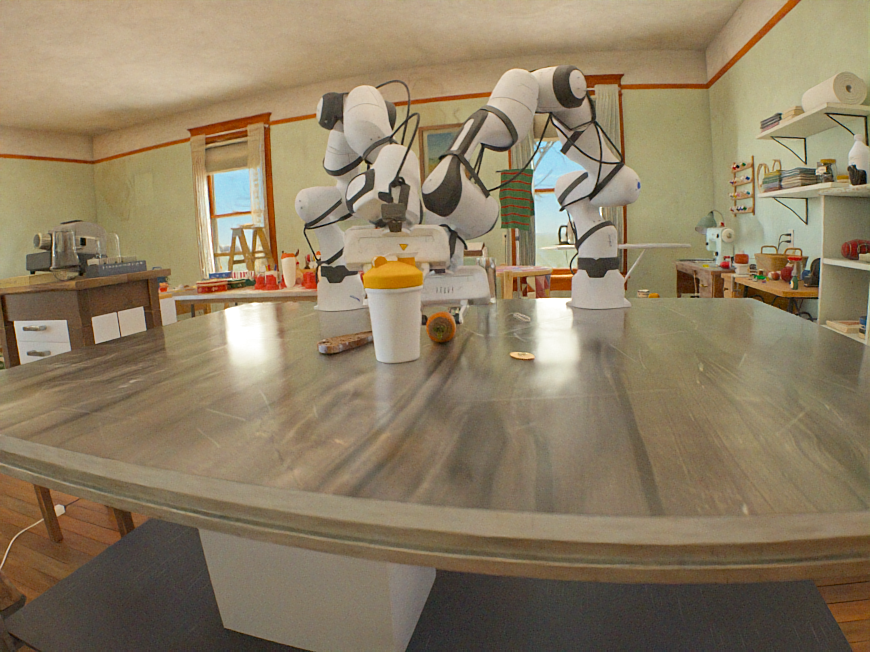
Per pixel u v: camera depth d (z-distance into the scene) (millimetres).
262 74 4327
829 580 1152
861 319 1454
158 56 3509
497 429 557
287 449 525
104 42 3035
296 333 1212
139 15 2752
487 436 539
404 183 946
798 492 355
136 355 1038
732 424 512
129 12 2679
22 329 2177
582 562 391
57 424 603
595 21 3403
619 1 3025
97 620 905
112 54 3279
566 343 962
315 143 4871
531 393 675
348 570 805
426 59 4284
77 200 5454
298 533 457
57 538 1559
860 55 1602
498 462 474
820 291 1709
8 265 4567
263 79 4474
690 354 823
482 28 3594
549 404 627
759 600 878
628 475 426
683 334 983
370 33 3605
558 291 4558
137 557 1156
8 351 1415
